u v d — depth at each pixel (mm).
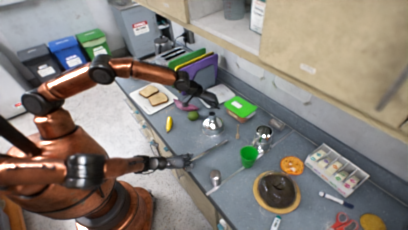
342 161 912
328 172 879
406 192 810
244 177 970
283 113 1151
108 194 1033
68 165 544
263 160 1026
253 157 988
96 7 3092
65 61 2893
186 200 1825
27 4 2640
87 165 545
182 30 1654
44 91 800
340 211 838
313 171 962
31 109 829
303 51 517
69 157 546
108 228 1225
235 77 1364
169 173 2023
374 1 360
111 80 778
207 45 1471
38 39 2904
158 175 2016
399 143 764
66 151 844
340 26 422
